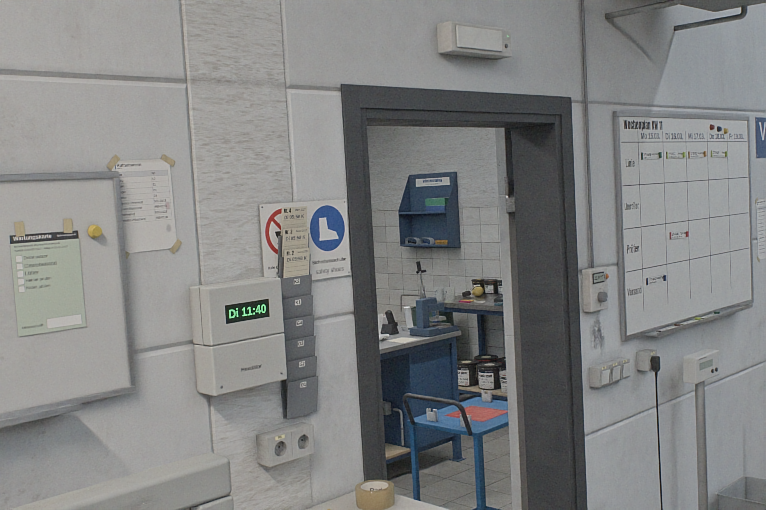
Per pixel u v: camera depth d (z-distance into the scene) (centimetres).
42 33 189.2
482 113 291.4
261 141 229.5
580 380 332.5
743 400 433.2
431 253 837.0
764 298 448.4
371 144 880.7
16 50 185.4
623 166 350.0
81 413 196.7
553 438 334.0
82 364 194.7
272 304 222.9
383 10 259.2
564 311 325.9
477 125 309.4
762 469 450.1
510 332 349.1
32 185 186.4
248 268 227.4
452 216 801.9
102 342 197.9
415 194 843.7
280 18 233.2
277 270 231.9
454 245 804.5
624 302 351.5
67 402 191.9
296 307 235.3
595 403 341.4
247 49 226.0
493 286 773.1
